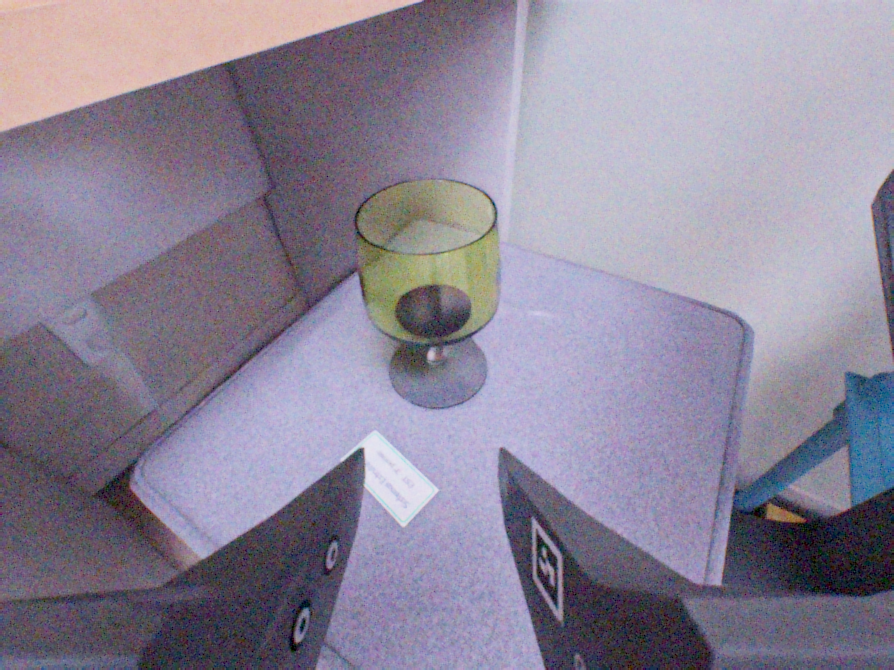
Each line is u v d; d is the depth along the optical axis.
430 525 0.272
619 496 0.282
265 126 0.694
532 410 0.328
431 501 0.283
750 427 0.636
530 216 0.604
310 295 1.013
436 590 0.250
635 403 0.330
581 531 0.078
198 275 0.802
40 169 0.506
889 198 0.255
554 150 0.522
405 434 0.317
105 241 0.593
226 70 0.649
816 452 0.506
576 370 0.354
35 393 0.641
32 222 0.518
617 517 0.272
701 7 0.368
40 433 0.667
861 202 0.395
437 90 0.486
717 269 0.508
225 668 0.054
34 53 0.107
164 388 0.827
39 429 0.664
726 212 0.462
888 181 0.273
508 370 0.354
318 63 0.552
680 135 0.439
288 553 0.071
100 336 0.669
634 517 0.271
